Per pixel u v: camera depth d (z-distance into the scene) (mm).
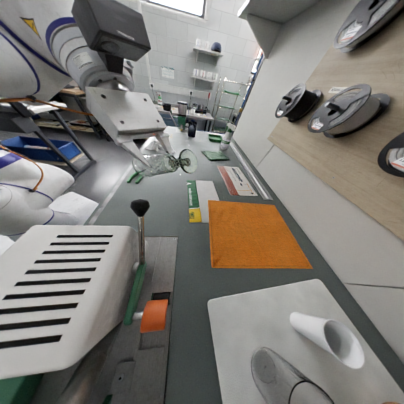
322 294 345
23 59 178
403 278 283
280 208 599
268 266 384
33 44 177
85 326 139
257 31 741
